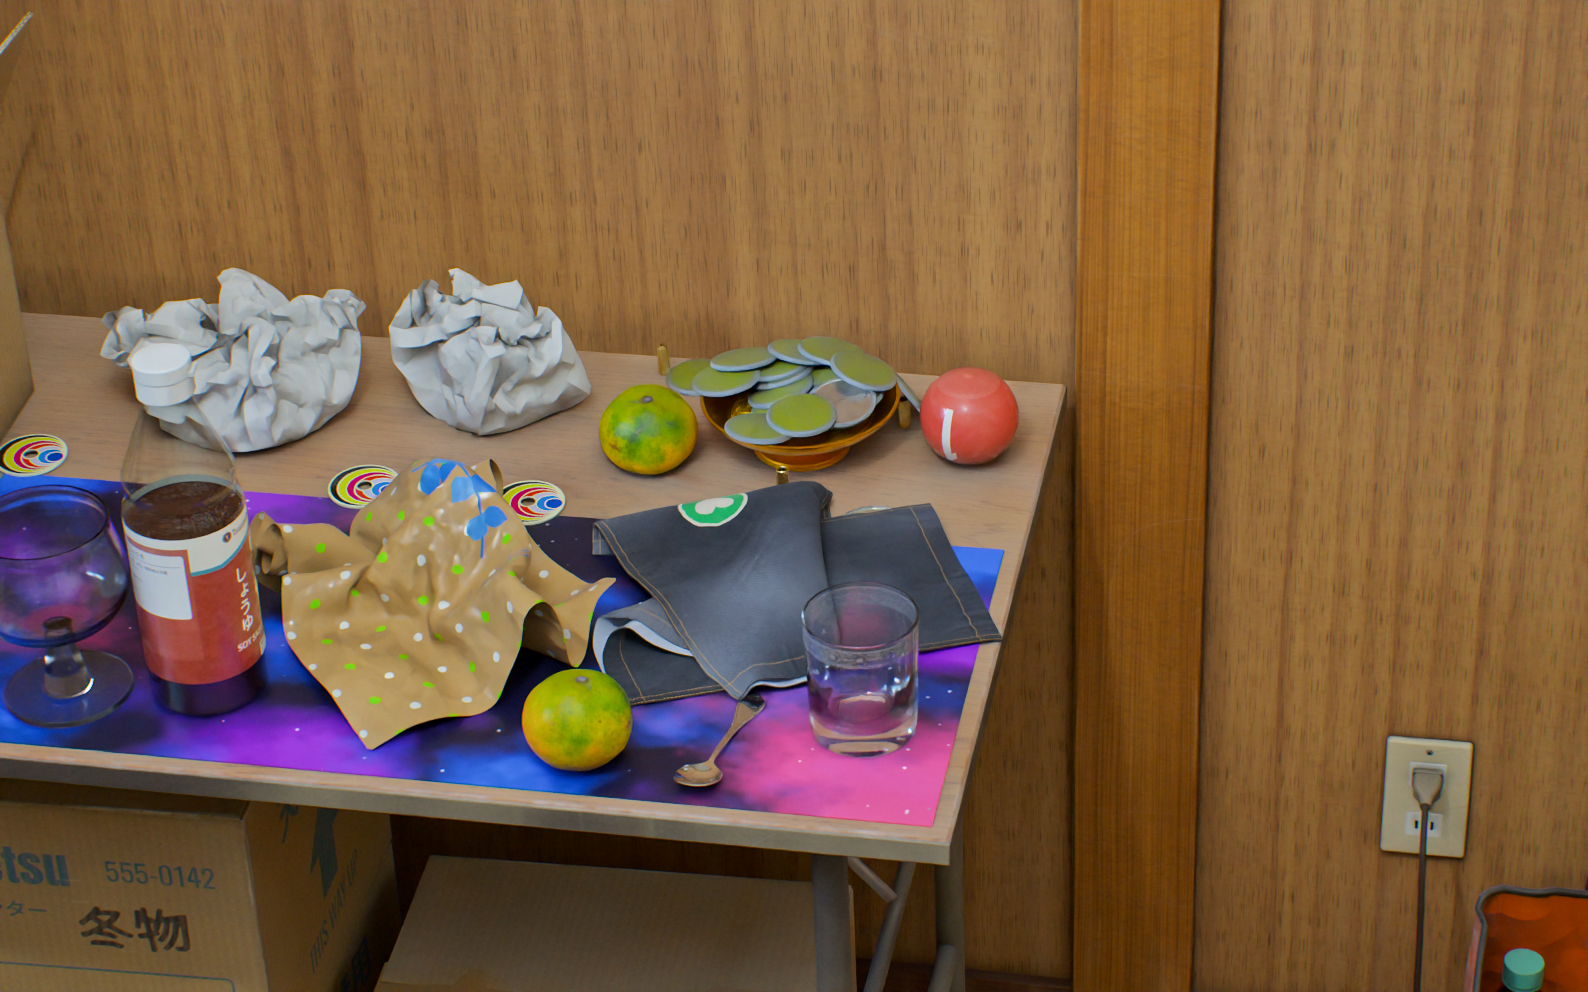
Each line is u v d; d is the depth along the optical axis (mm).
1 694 2736
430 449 3012
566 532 2897
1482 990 3304
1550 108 2887
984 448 2922
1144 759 3294
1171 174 2965
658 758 2640
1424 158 2932
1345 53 2895
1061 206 3019
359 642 2751
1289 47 2901
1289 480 3122
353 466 2994
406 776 2632
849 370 2962
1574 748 3218
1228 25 2901
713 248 3105
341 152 3124
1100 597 3206
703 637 2751
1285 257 3005
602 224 3113
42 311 3276
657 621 2756
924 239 3061
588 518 2914
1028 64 2953
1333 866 3340
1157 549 3167
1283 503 3136
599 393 3079
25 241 3238
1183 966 3418
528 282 3160
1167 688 3246
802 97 3009
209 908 2907
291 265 3197
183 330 3009
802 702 2692
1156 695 3253
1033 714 3311
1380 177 2948
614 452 2945
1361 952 3389
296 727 2688
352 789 2628
